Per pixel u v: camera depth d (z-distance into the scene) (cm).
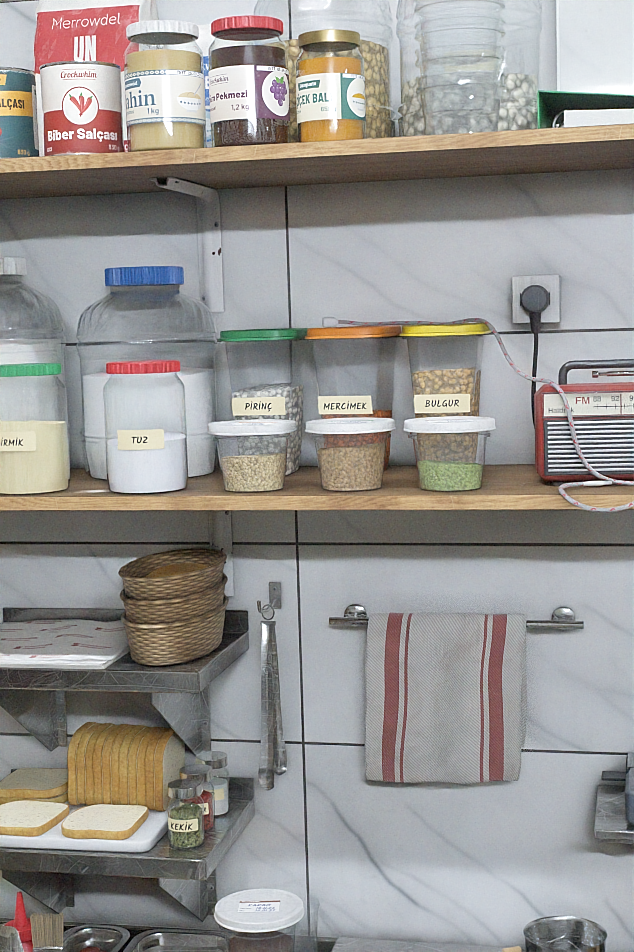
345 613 216.0
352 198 209.6
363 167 188.2
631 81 200.0
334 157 175.4
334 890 221.5
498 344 207.6
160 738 213.4
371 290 210.5
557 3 200.9
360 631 216.3
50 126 184.2
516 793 214.1
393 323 205.9
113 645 207.8
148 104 179.0
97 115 183.3
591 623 209.1
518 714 206.4
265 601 218.9
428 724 209.2
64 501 185.7
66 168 180.9
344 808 219.8
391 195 208.4
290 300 213.3
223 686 221.7
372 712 211.0
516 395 207.8
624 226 202.2
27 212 220.0
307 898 222.8
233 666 221.1
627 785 195.8
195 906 219.3
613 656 208.9
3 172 182.6
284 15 214.8
